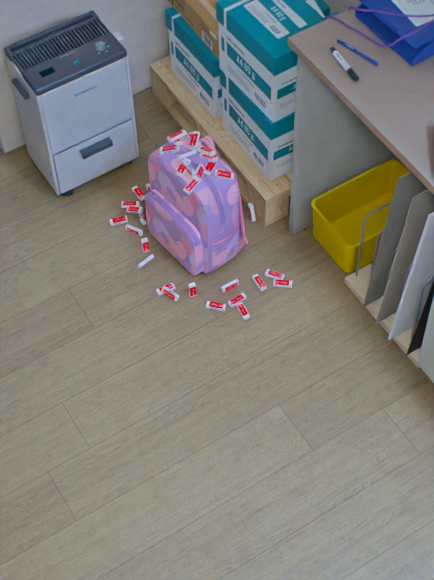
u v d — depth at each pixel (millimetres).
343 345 3643
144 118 4256
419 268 3270
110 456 3430
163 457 3424
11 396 3562
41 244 3916
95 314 3738
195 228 3643
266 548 3246
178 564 3224
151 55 4232
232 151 3954
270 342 3656
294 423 3481
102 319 3725
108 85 3730
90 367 3618
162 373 3598
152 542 3265
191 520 3302
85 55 3654
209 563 3223
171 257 3868
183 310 3738
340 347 3639
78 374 3603
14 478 3395
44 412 3525
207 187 3520
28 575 3216
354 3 3952
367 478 3366
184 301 3760
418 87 3055
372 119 2990
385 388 3546
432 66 3101
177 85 4151
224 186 3544
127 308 3749
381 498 3328
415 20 3106
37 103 3619
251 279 3806
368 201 3976
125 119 3896
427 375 3460
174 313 3732
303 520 3293
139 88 4324
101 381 3586
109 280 3818
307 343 3651
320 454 3417
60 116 3707
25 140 4032
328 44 3162
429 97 3032
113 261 3865
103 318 3728
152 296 3775
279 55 3416
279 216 3938
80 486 3374
